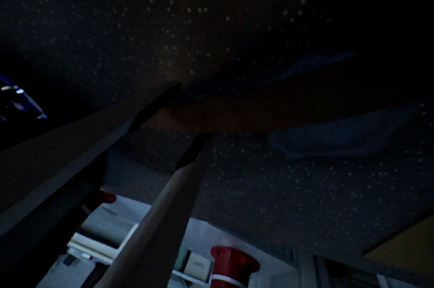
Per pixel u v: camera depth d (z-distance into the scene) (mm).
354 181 127
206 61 106
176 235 52
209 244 664
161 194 71
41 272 446
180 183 63
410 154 103
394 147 103
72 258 1663
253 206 188
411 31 62
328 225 168
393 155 106
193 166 68
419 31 59
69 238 537
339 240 178
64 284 1585
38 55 148
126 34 112
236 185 175
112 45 120
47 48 140
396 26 65
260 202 180
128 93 143
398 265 168
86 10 110
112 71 134
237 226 229
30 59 155
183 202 58
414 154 102
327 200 148
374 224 148
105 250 1445
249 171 156
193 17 94
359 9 73
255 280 1421
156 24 102
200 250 745
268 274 665
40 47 142
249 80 105
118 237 1911
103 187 295
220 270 597
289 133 119
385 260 169
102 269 1457
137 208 666
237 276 576
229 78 108
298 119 54
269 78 101
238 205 197
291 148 126
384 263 178
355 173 123
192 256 1415
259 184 163
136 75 129
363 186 127
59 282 1599
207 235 613
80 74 147
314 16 78
